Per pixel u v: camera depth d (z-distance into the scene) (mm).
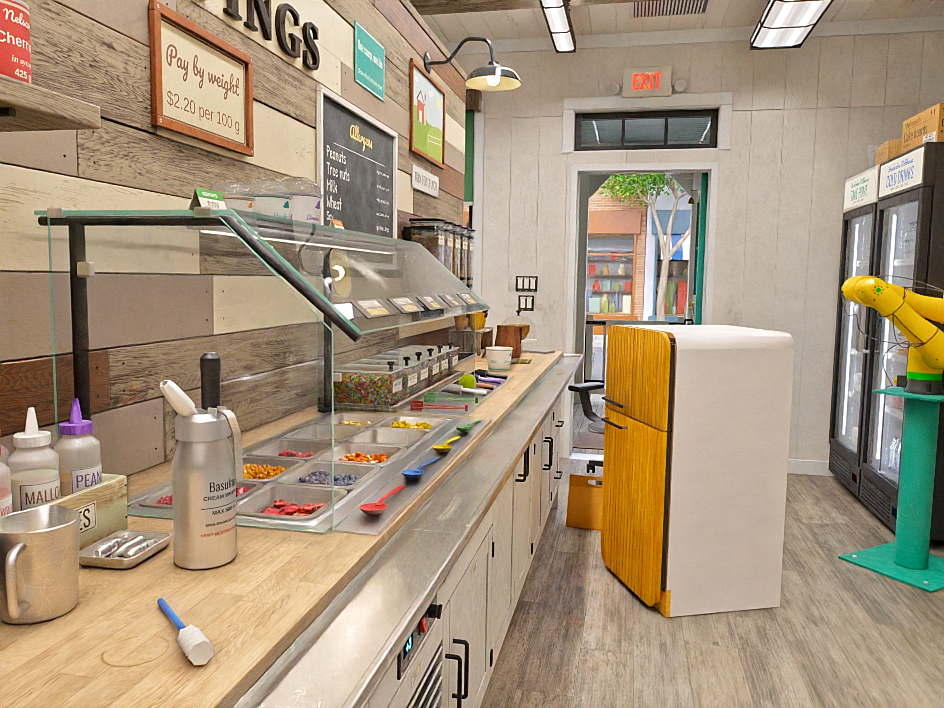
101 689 693
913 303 3230
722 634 2697
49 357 1216
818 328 4915
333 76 2302
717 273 5021
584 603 2938
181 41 1527
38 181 1183
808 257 4889
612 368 3186
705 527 2817
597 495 3819
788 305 4942
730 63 4886
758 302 4981
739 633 2707
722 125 4916
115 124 1352
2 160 1114
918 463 3272
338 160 2356
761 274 4962
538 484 3228
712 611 2859
